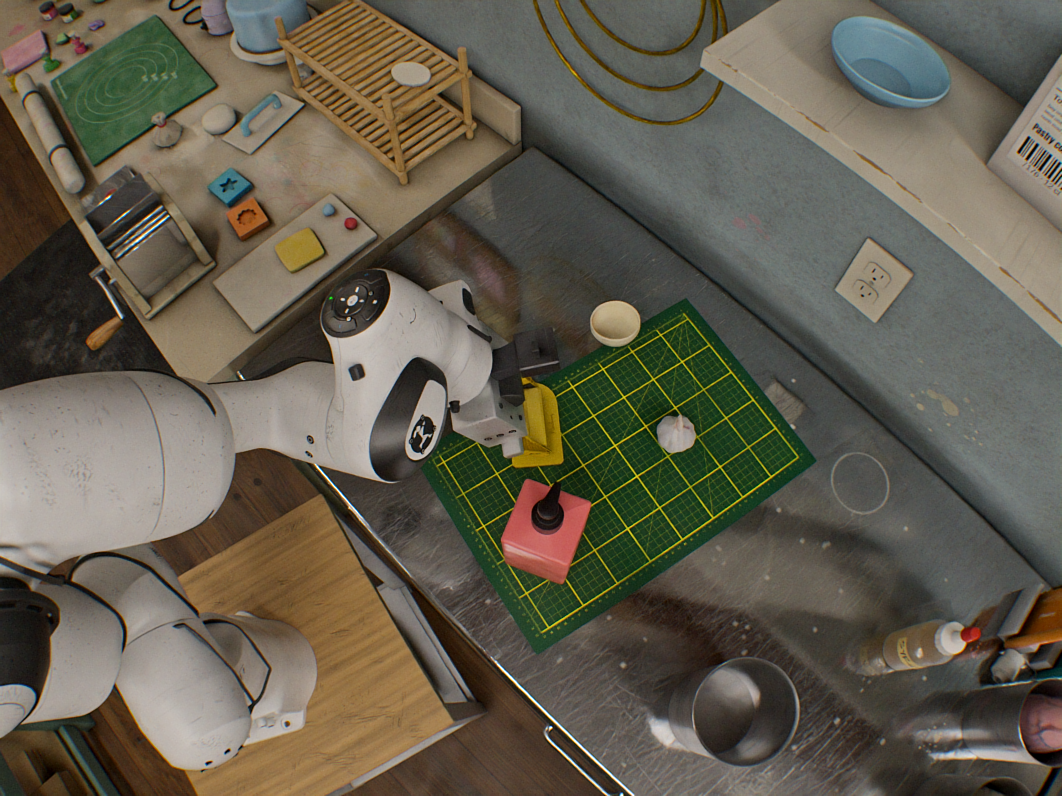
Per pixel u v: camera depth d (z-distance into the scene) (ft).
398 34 3.725
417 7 3.817
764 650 2.701
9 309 6.909
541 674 2.671
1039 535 2.761
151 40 4.528
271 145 4.035
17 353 6.665
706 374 3.213
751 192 2.920
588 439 3.079
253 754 2.828
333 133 4.065
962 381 2.636
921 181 1.537
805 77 1.680
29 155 7.990
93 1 4.903
